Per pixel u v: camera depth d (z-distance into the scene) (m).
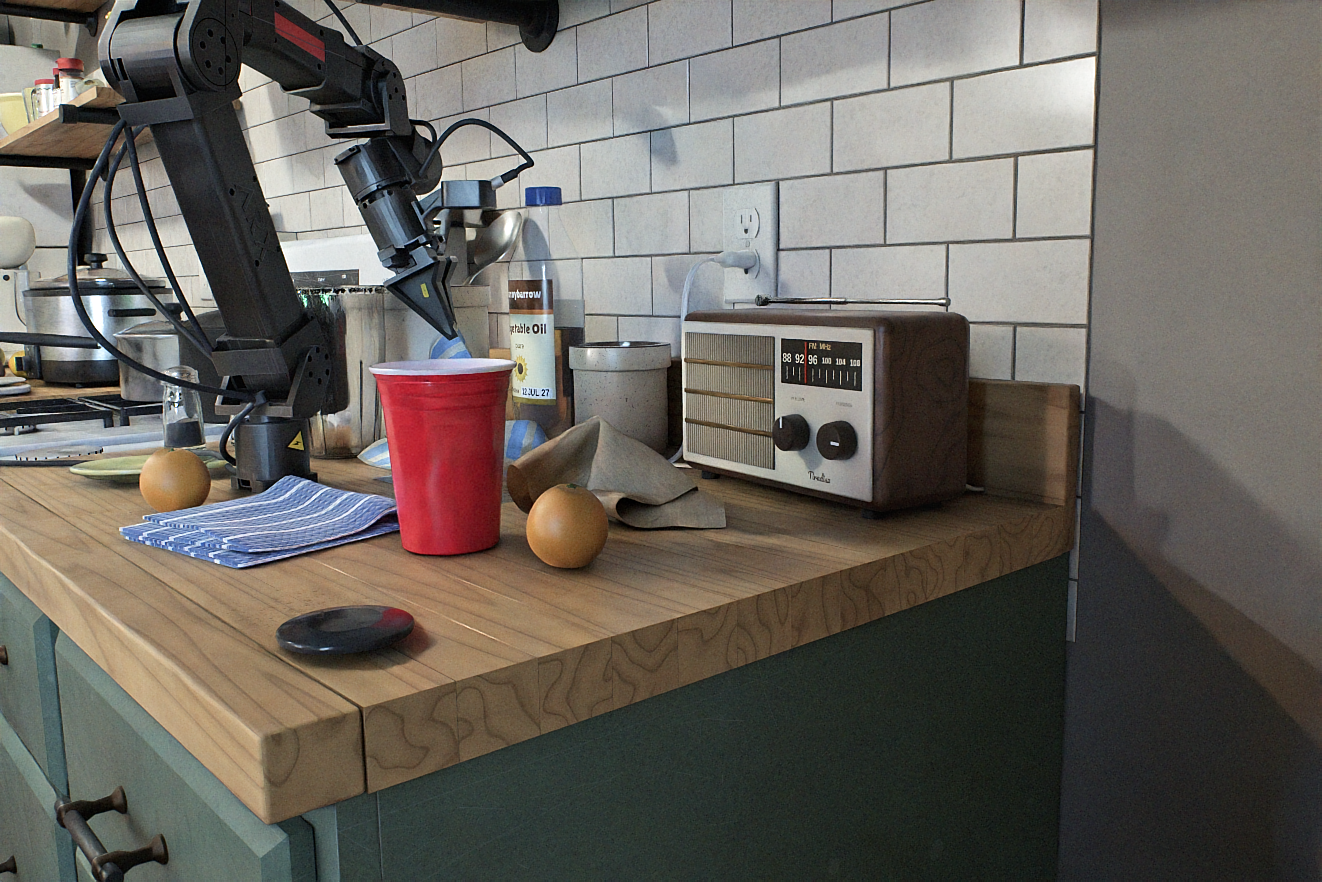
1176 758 0.795
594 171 1.233
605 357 1.035
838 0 0.951
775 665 0.617
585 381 1.055
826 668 0.648
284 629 0.513
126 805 0.629
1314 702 0.719
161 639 0.534
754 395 0.854
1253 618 0.743
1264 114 0.705
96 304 1.899
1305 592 0.716
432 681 0.472
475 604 0.585
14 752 0.927
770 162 1.031
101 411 1.553
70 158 2.637
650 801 0.563
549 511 0.632
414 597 0.600
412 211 1.052
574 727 0.524
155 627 0.553
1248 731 0.754
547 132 1.294
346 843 0.449
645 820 0.562
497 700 0.488
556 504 0.633
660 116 1.140
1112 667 0.825
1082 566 0.836
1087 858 0.858
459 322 1.189
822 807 0.659
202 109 0.805
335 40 0.961
